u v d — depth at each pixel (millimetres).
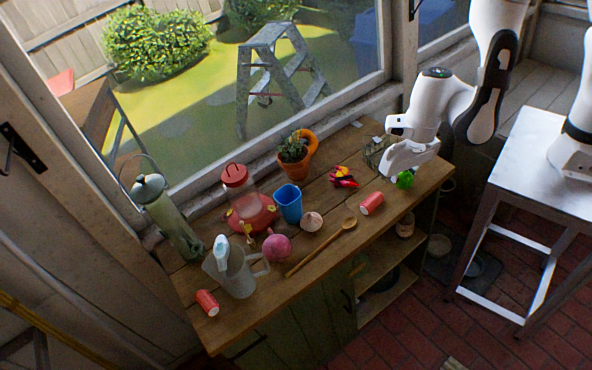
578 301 1262
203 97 3235
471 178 1664
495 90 604
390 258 1190
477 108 629
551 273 1255
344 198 949
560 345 1166
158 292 1099
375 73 1220
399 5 1032
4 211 682
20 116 588
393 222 877
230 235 945
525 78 1621
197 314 791
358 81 1233
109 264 948
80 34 3407
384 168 827
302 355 1095
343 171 980
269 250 807
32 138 624
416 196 898
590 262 763
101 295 990
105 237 864
